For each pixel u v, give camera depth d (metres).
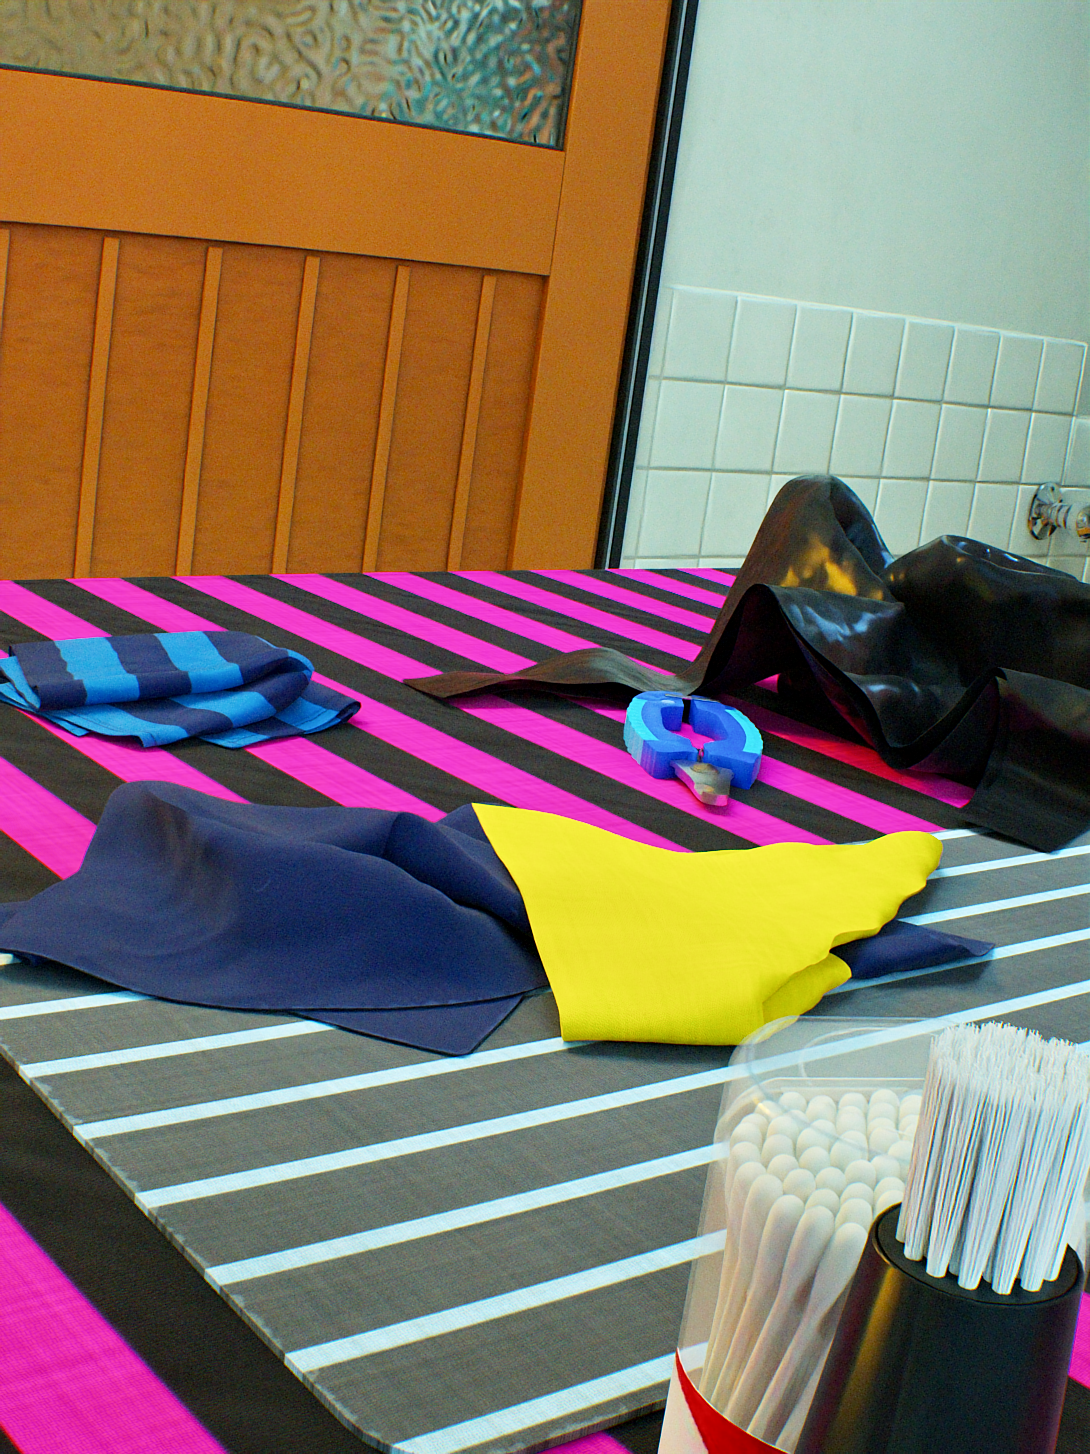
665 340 1.658
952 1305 0.196
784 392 1.776
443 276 1.443
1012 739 0.776
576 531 1.588
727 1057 0.489
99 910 0.505
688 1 1.542
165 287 1.301
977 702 0.773
